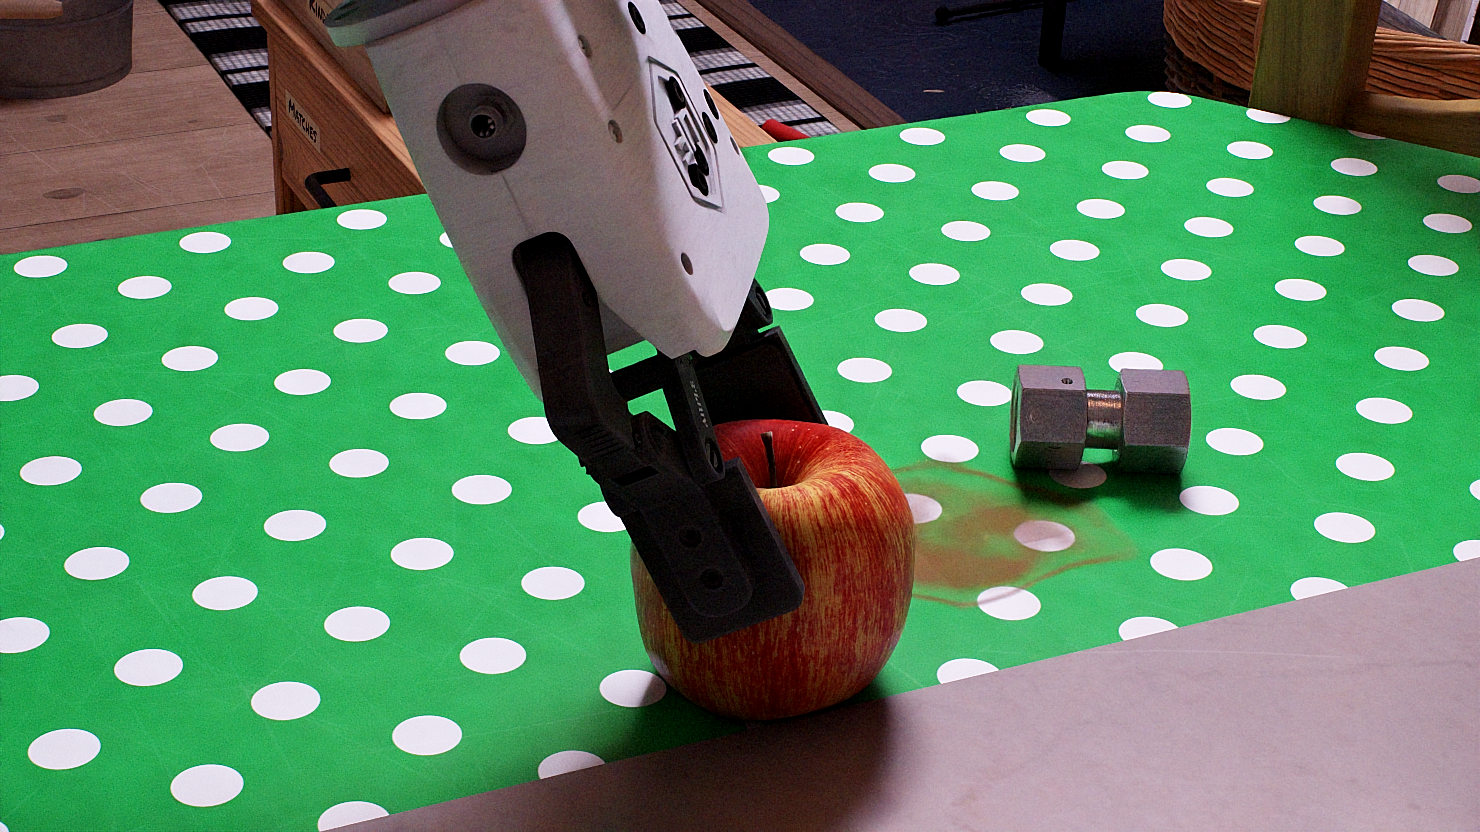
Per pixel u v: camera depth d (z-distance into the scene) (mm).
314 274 920
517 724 691
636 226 612
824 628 668
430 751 679
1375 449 837
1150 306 921
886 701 702
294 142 2197
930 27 3333
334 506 784
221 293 905
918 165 1023
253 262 927
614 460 614
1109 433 809
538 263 618
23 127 2977
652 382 636
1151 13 3405
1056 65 3220
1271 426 848
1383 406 862
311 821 652
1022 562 769
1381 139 1062
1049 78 3193
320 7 2085
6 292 900
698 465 631
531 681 708
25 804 654
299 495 789
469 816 652
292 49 2116
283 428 824
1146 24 3369
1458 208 1005
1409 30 1944
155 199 2820
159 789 661
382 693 701
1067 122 1067
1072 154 1038
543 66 603
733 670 674
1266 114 1081
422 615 734
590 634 729
